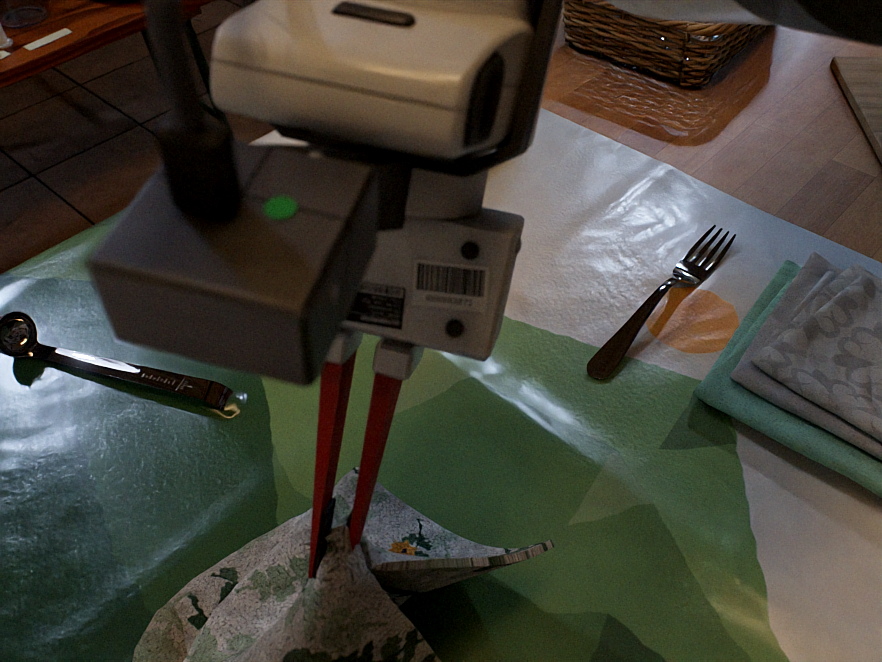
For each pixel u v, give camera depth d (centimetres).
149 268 14.0
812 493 48.7
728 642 42.5
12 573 45.7
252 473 50.1
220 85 19.1
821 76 82.9
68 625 43.5
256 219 15.0
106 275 14.1
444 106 18.3
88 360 56.0
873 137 73.6
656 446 51.2
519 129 23.2
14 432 52.5
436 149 18.9
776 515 47.7
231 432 52.3
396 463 50.6
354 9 20.4
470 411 53.0
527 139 24.3
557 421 52.3
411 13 21.3
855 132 75.7
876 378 52.7
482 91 20.3
